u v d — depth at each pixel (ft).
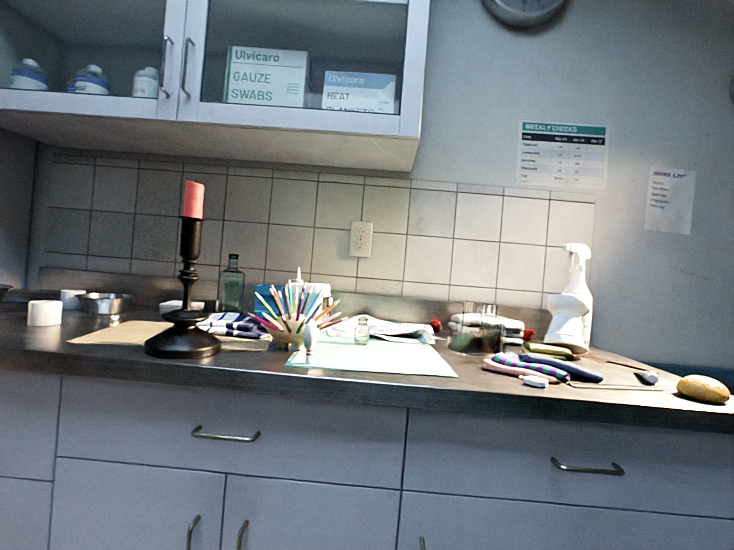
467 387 2.032
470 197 4.038
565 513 2.066
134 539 2.121
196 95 3.044
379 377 2.093
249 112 3.033
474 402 1.994
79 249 4.137
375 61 3.033
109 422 2.126
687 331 4.005
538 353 2.963
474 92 4.062
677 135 4.011
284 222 4.084
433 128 4.072
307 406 2.100
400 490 2.152
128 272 4.125
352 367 2.227
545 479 2.068
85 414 2.129
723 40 4.001
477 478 2.077
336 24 3.041
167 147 3.826
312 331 2.193
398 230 4.056
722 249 3.998
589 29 4.035
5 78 3.105
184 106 3.046
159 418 2.119
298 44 3.048
